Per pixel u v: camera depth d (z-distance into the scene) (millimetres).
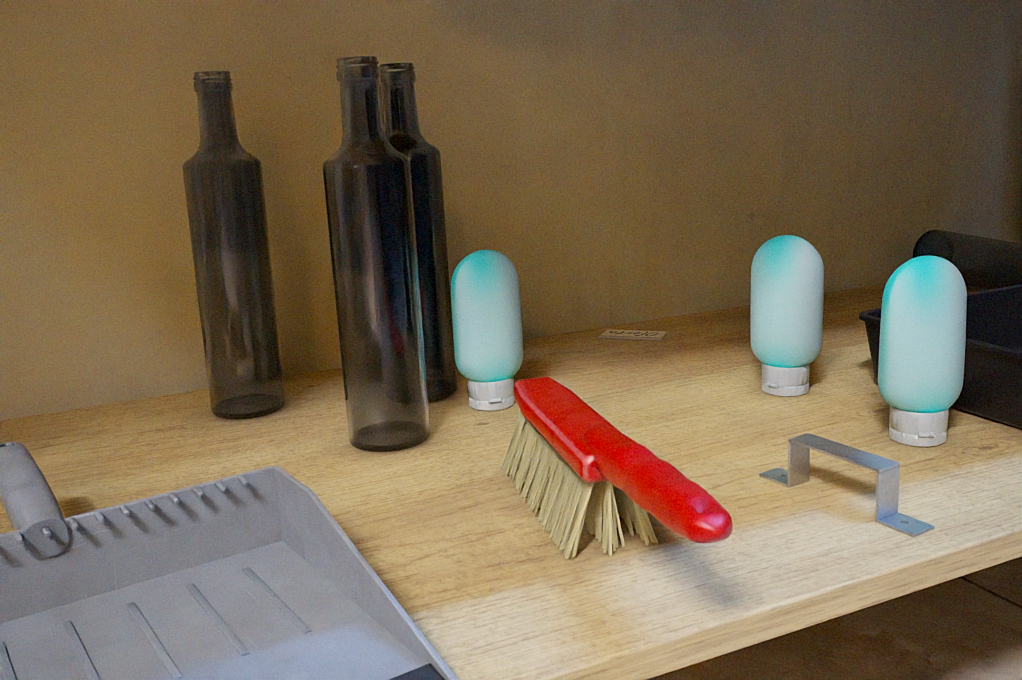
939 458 641
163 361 907
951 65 1244
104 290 873
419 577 513
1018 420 681
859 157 1209
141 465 702
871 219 1236
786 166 1164
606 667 431
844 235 1223
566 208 1052
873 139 1213
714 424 730
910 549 517
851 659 751
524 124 1013
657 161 1088
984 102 1280
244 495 542
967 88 1263
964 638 771
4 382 853
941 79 1241
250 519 546
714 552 525
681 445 689
